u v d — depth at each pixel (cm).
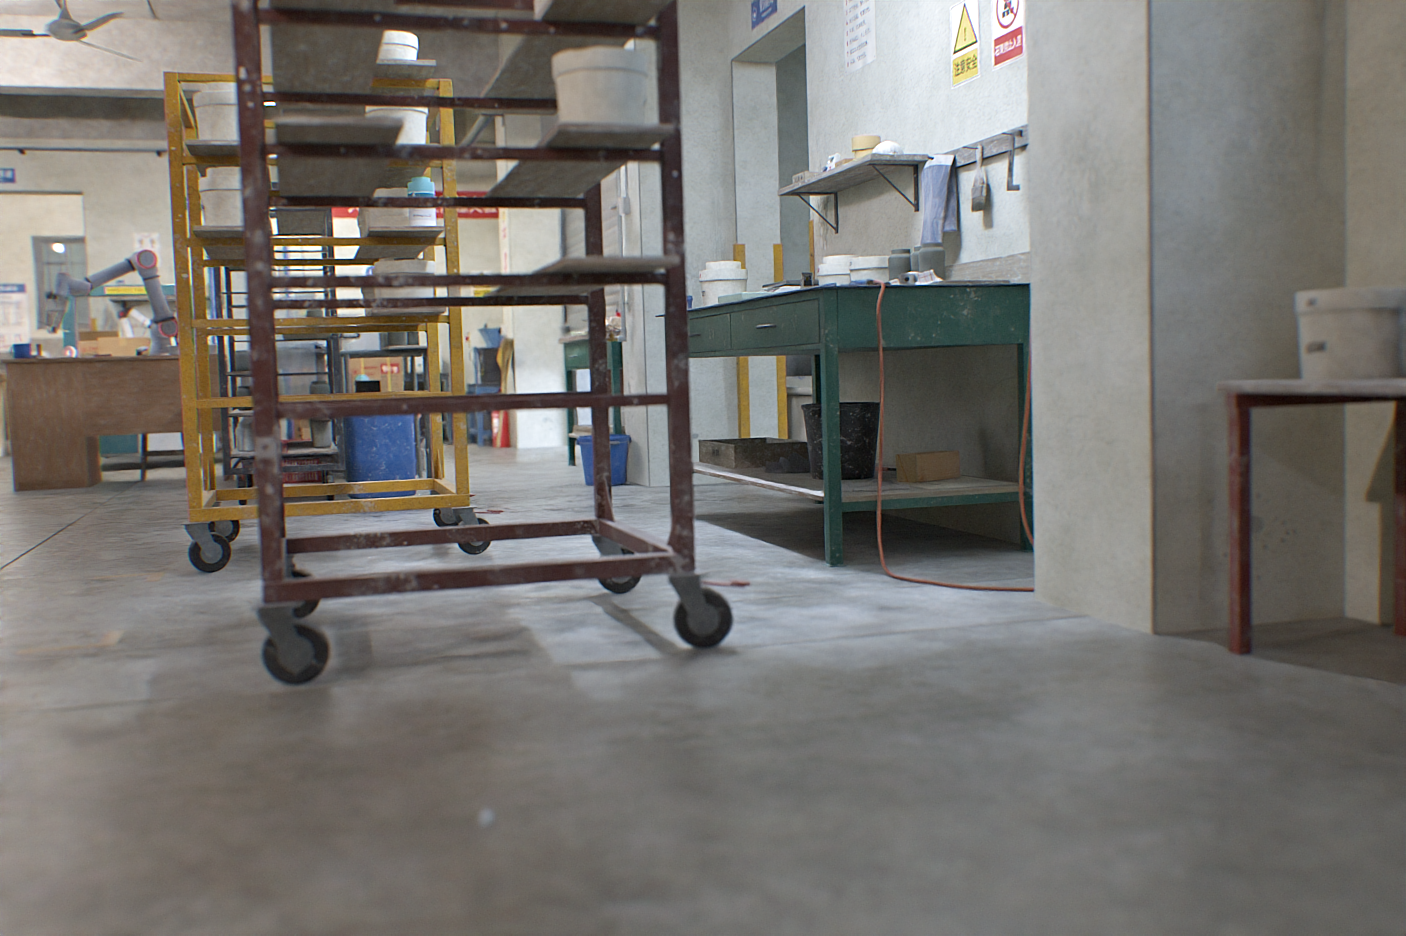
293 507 424.3
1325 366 246.5
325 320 424.6
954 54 454.7
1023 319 405.6
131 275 1214.1
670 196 275.3
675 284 276.7
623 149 272.8
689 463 279.6
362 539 336.1
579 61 256.6
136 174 1210.6
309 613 332.2
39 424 788.6
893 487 406.3
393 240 429.1
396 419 661.9
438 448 511.0
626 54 257.5
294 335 685.9
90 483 803.3
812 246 585.5
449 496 437.8
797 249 862.1
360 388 862.0
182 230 410.7
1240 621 261.1
